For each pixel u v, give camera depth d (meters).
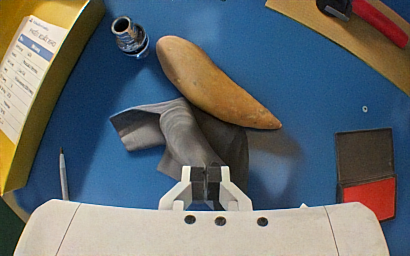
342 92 0.335
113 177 0.341
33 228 0.105
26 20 0.375
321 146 0.330
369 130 0.322
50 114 0.350
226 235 0.115
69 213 0.120
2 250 1.144
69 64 0.342
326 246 0.105
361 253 0.098
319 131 0.332
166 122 0.272
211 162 0.182
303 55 0.343
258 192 0.329
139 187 0.338
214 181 0.159
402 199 0.312
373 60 0.332
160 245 0.109
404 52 0.329
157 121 0.339
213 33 0.353
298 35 0.346
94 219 0.119
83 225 0.115
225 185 0.156
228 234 0.115
